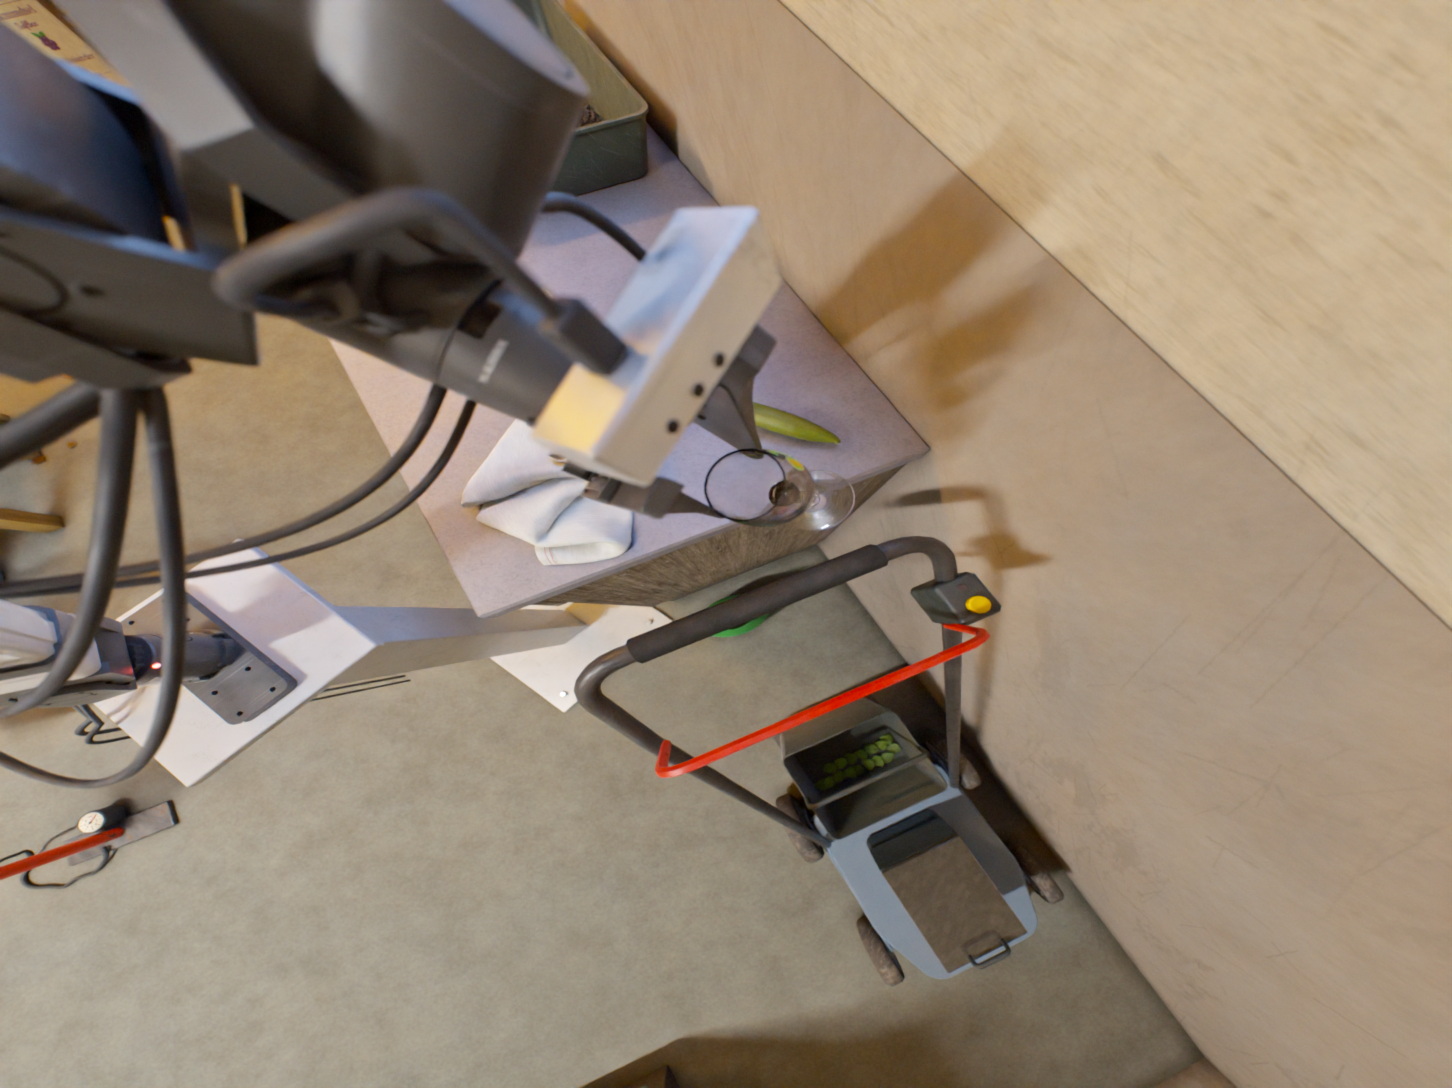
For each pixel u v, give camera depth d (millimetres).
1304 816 390
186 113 77
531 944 1101
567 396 104
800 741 999
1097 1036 1067
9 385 1481
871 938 1020
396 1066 1038
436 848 1152
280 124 87
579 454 100
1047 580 503
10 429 105
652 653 342
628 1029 1060
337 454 1430
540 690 1242
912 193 358
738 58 436
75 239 81
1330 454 237
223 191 90
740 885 1138
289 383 1494
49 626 280
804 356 575
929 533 684
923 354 459
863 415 554
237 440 1439
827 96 373
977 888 889
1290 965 540
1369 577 252
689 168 653
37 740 1206
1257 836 456
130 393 108
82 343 95
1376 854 351
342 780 1190
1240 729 394
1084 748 664
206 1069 1033
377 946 1097
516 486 497
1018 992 1087
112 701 425
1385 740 296
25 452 114
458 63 82
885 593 1063
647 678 1265
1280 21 174
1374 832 342
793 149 445
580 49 617
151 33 70
